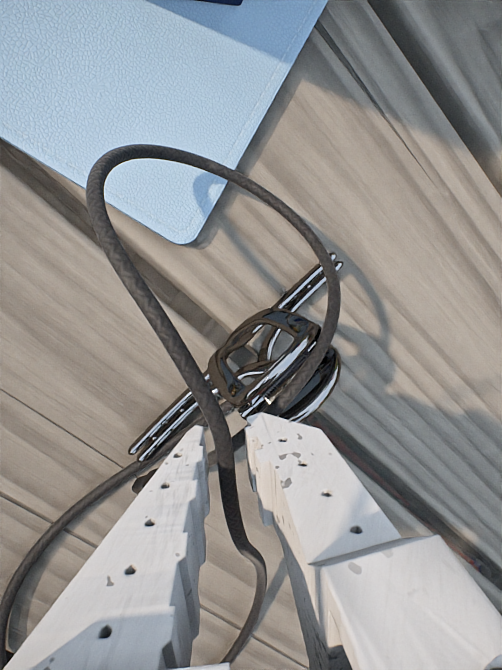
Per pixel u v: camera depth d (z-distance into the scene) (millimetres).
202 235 170
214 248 172
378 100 187
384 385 208
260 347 184
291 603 206
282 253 182
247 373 165
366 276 197
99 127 147
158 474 94
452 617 52
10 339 152
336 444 459
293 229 182
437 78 200
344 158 185
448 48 194
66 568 169
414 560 59
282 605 205
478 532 242
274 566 200
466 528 238
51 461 162
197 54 154
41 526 164
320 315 191
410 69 190
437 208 204
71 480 165
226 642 197
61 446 162
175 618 65
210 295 174
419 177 199
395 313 204
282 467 93
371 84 185
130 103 149
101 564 74
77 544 169
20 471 159
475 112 204
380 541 73
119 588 69
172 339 92
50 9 138
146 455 164
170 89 153
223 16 155
